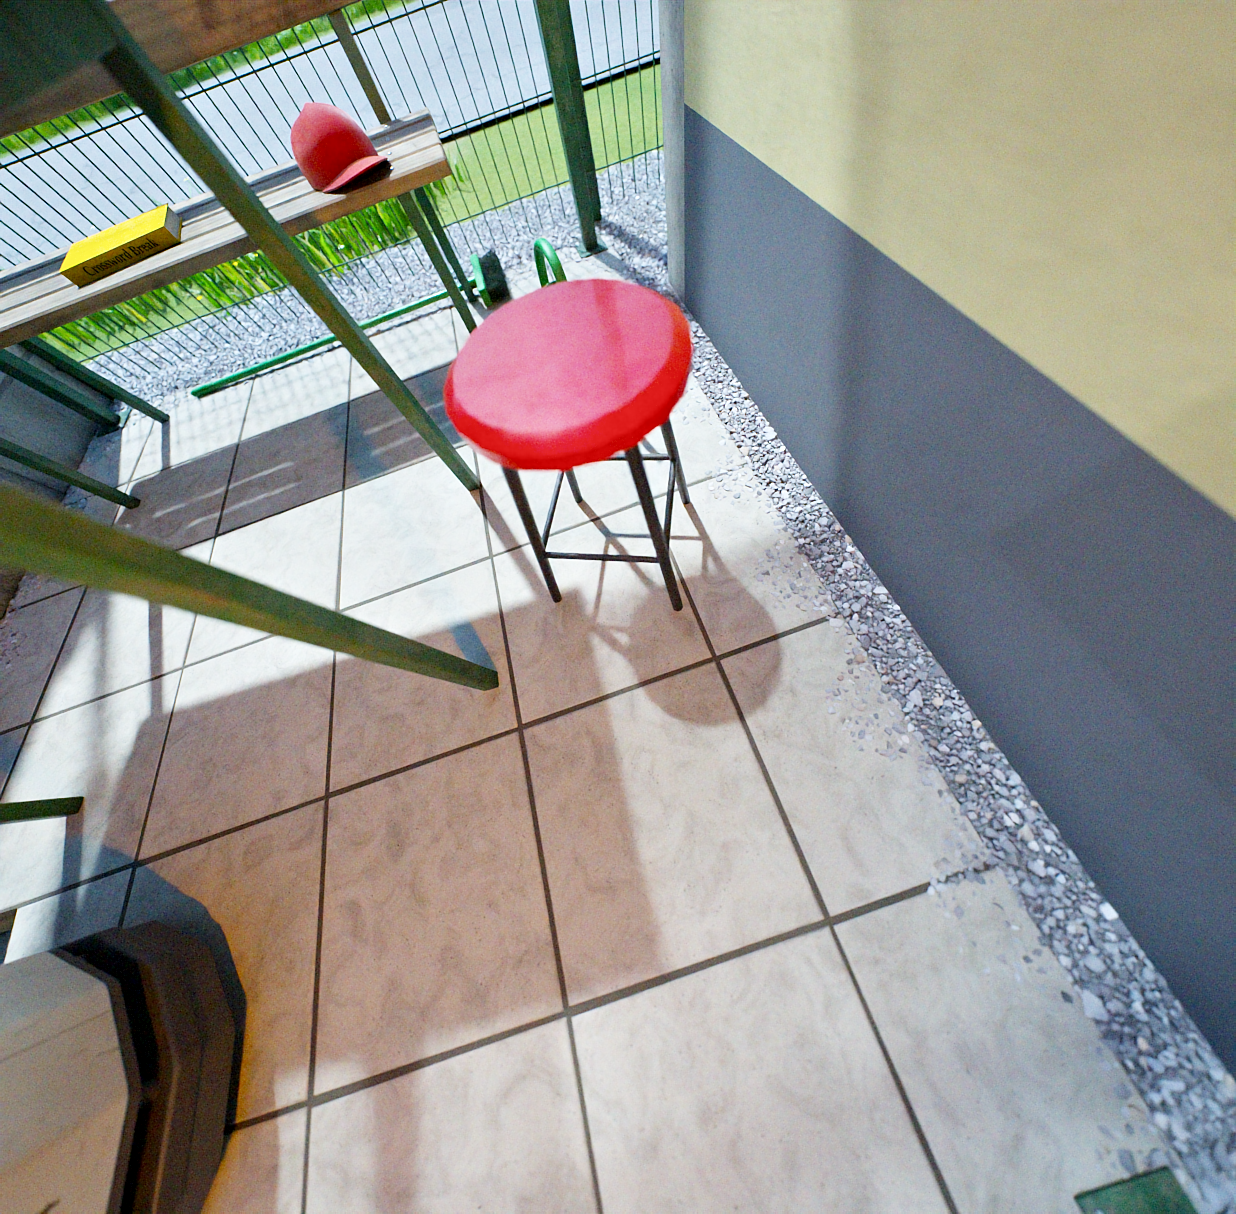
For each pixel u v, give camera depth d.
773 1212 0.423
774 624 0.699
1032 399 0.377
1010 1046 0.445
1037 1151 0.412
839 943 0.507
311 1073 0.538
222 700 0.820
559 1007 0.524
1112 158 0.278
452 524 0.928
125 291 0.775
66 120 4.673
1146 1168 0.397
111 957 0.539
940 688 0.612
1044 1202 0.398
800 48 0.490
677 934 0.537
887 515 0.624
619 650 0.726
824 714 0.624
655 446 0.928
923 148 0.394
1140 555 0.338
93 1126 0.407
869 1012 0.476
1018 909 0.492
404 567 0.896
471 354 0.422
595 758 0.651
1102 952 0.466
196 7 0.758
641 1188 0.445
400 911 0.603
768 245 0.682
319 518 1.011
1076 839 0.494
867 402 0.584
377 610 0.856
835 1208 0.417
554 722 0.687
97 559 0.232
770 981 0.500
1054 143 0.304
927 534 0.559
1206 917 0.384
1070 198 0.306
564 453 0.354
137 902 0.674
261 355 1.447
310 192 0.811
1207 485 0.288
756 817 0.579
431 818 0.653
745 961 0.513
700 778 0.613
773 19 0.514
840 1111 0.445
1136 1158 0.400
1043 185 0.318
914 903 0.510
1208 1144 0.401
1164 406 0.295
